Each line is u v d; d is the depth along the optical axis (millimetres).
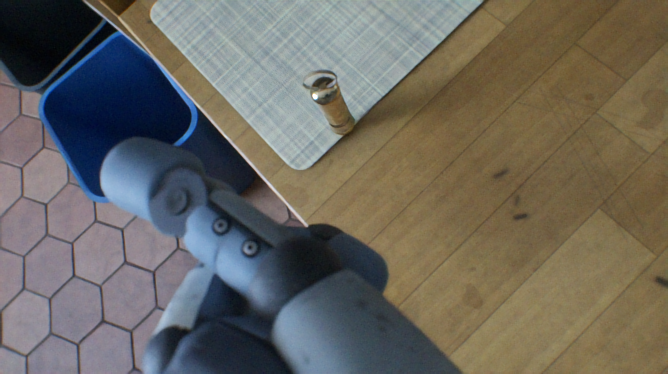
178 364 72
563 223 280
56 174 1322
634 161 281
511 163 295
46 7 1080
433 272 287
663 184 274
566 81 301
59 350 1185
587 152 287
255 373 69
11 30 1056
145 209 93
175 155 96
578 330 264
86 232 1255
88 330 1183
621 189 278
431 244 292
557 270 274
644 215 272
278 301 77
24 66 1016
